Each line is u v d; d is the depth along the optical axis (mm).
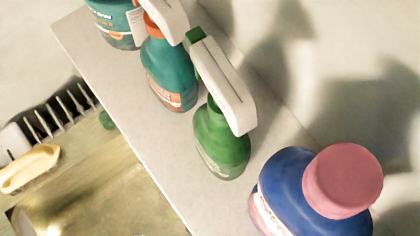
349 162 313
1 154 1649
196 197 572
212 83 385
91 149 1113
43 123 1445
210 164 541
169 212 1296
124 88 624
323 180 309
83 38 652
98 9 543
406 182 459
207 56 390
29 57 1314
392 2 327
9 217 1086
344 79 446
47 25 1253
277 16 489
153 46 494
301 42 477
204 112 483
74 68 1502
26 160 1018
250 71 633
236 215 564
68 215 1288
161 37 463
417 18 315
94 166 1178
